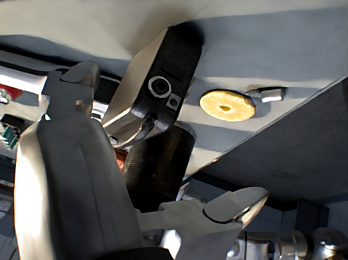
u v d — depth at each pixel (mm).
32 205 133
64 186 129
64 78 203
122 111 318
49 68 471
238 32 335
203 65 398
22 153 152
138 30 375
